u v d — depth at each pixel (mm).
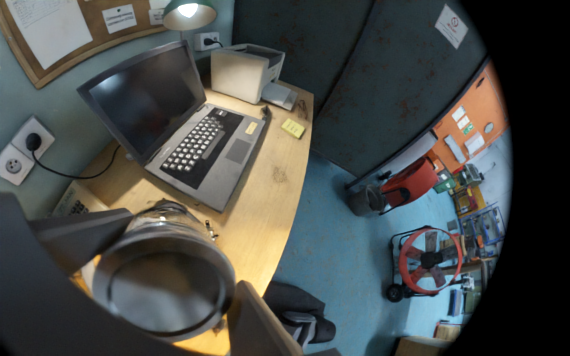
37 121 132
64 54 132
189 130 387
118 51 258
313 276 728
